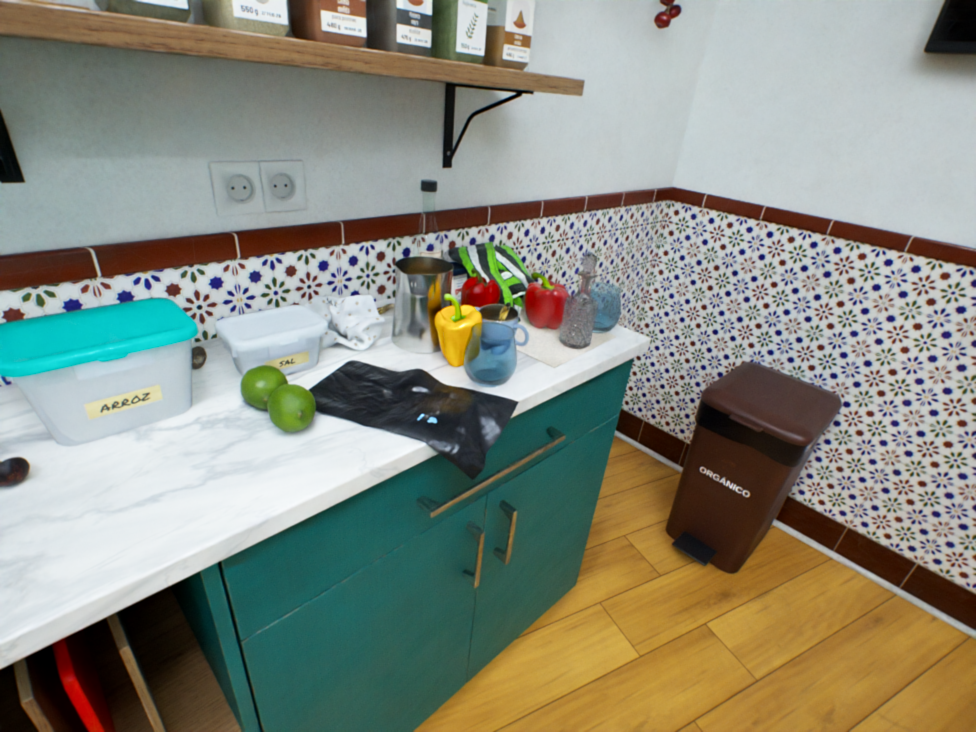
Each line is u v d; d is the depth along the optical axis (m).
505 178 1.261
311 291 1.011
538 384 0.869
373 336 0.945
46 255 0.701
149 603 0.902
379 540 0.751
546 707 1.277
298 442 0.678
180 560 0.506
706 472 1.624
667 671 1.386
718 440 1.558
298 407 0.663
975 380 1.401
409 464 0.693
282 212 0.915
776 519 1.922
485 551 1.001
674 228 1.881
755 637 1.500
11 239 0.681
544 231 1.439
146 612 0.887
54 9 0.454
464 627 1.075
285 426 0.665
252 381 0.700
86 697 0.583
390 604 0.842
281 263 0.945
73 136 0.682
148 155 0.747
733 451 1.534
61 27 0.462
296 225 0.935
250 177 0.843
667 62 1.528
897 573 1.679
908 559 1.644
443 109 1.059
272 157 0.866
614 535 1.803
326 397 0.768
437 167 1.107
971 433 1.440
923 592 1.640
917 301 1.441
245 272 0.906
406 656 0.952
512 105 1.182
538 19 1.134
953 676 1.448
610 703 1.299
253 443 0.668
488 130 1.163
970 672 1.464
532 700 1.289
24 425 0.658
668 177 1.806
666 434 2.160
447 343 0.861
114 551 0.505
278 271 0.947
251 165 0.837
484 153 1.182
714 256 1.807
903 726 1.314
